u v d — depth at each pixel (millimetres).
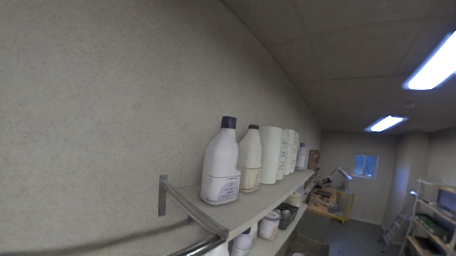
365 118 1861
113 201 286
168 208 413
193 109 474
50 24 143
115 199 290
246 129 725
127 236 304
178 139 438
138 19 292
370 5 338
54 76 174
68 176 207
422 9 229
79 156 228
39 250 130
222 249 342
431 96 679
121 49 278
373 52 578
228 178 370
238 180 403
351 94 1200
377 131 2567
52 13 138
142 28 306
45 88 163
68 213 198
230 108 620
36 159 156
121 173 306
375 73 752
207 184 358
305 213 2055
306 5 456
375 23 401
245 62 683
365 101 1257
